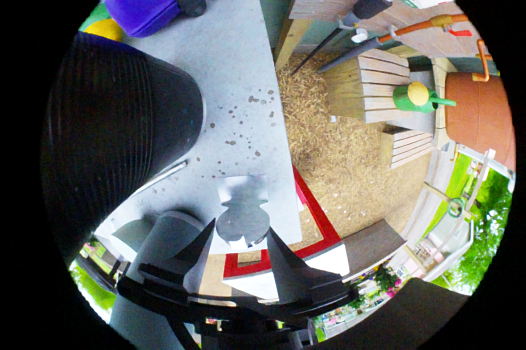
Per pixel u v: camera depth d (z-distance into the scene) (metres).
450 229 2.815
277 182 0.149
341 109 0.826
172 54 0.086
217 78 0.105
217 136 0.124
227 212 0.134
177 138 0.074
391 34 0.216
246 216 0.129
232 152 0.131
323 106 0.965
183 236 0.111
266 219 0.125
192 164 0.129
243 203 0.150
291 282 0.073
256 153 0.135
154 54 0.079
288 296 0.070
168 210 0.144
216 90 0.109
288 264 0.082
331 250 0.311
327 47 0.709
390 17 0.160
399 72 0.522
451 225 2.947
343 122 1.030
